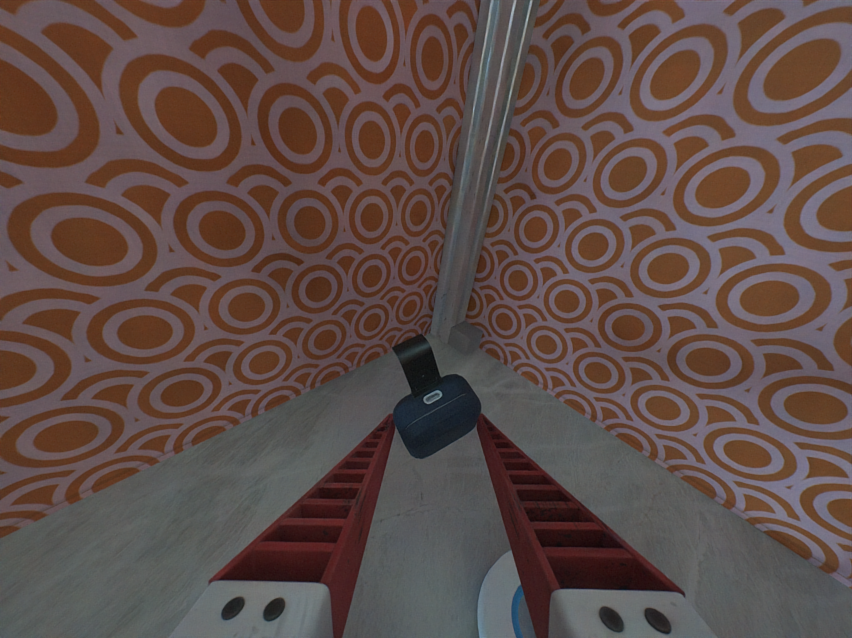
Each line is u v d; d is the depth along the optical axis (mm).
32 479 194
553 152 280
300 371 314
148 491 231
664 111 216
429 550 219
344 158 234
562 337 339
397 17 211
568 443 317
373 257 307
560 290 322
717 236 218
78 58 129
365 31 201
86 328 175
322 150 219
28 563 188
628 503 267
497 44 250
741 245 210
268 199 210
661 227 240
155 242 178
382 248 310
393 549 217
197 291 207
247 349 257
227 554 204
